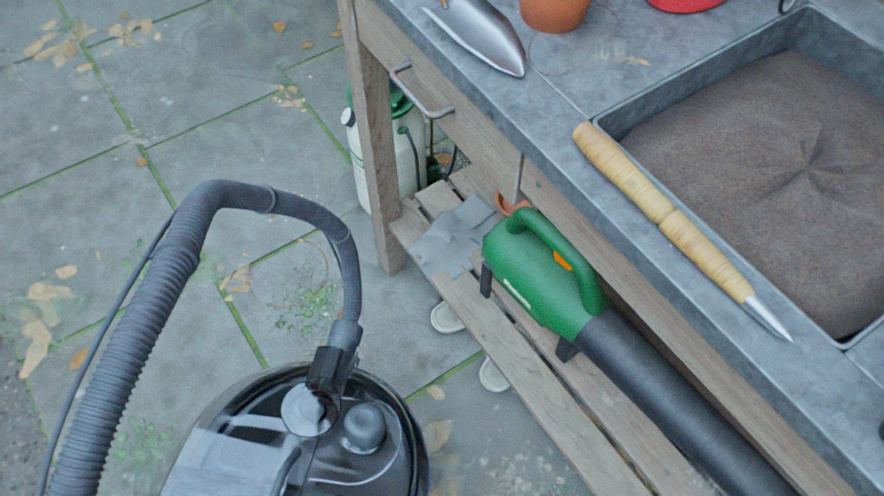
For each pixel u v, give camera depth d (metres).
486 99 0.743
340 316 1.538
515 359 1.260
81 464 0.460
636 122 0.783
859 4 0.826
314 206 0.919
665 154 0.752
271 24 2.115
